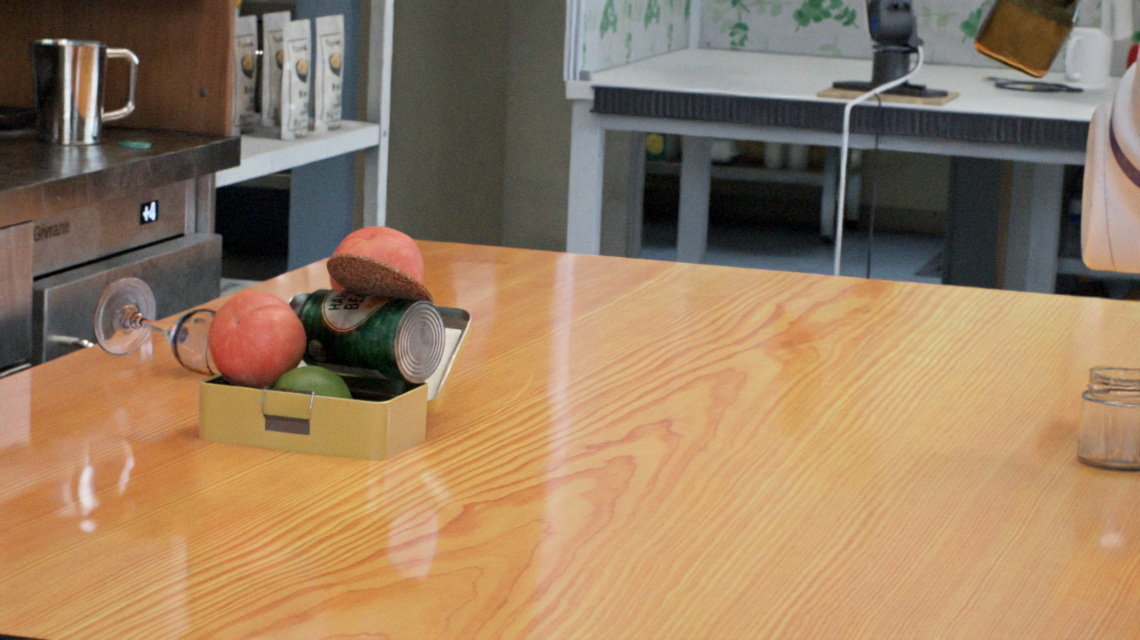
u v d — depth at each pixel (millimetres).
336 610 2063
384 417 2540
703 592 2161
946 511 2459
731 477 2547
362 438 2542
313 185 5847
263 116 4596
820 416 2831
